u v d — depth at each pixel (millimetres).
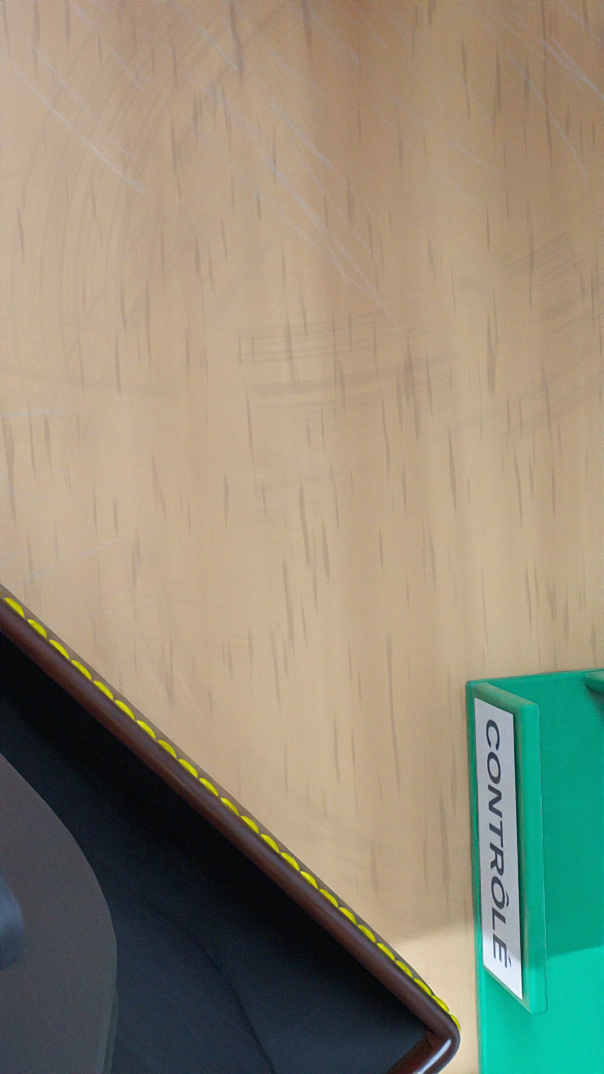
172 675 195
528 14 205
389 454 203
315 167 197
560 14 206
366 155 199
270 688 200
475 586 208
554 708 210
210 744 198
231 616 197
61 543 189
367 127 199
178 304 192
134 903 182
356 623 203
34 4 184
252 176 194
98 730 166
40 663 122
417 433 204
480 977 210
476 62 203
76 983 50
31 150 185
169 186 191
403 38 199
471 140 203
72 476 189
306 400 199
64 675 123
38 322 187
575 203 209
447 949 211
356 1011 156
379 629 204
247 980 177
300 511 199
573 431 211
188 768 129
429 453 205
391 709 206
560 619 213
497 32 203
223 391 195
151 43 189
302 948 174
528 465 210
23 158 185
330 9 196
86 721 166
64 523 189
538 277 208
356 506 202
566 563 213
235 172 193
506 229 206
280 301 196
